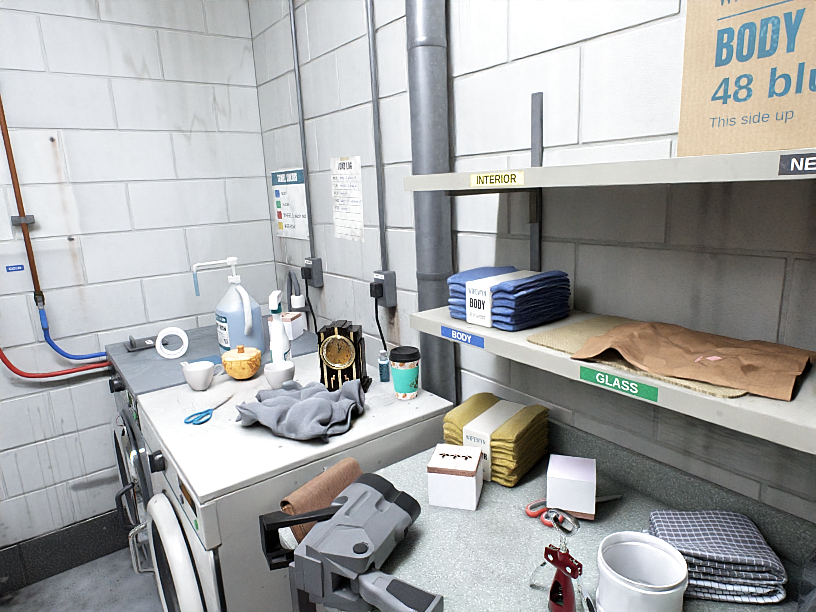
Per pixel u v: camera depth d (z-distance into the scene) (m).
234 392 1.575
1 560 2.130
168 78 2.219
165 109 2.230
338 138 1.926
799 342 0.859
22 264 2.022
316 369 1.742
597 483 1.162
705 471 1.023
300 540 0.991
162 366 1.847
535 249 1.254
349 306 2.075
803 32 0.563
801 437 0.612
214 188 2.397
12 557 2.151
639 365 0.793
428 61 1.330
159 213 2.278
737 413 0.665
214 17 2.287
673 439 1.065
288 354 1.672
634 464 1.120
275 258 2.607
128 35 2.112
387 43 1.599
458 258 1.503
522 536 1.001
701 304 0.975
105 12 2.055
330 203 2.057
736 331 0.934
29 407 2.106
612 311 1.128
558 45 1.126
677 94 0.947
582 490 1.016
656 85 0.974
